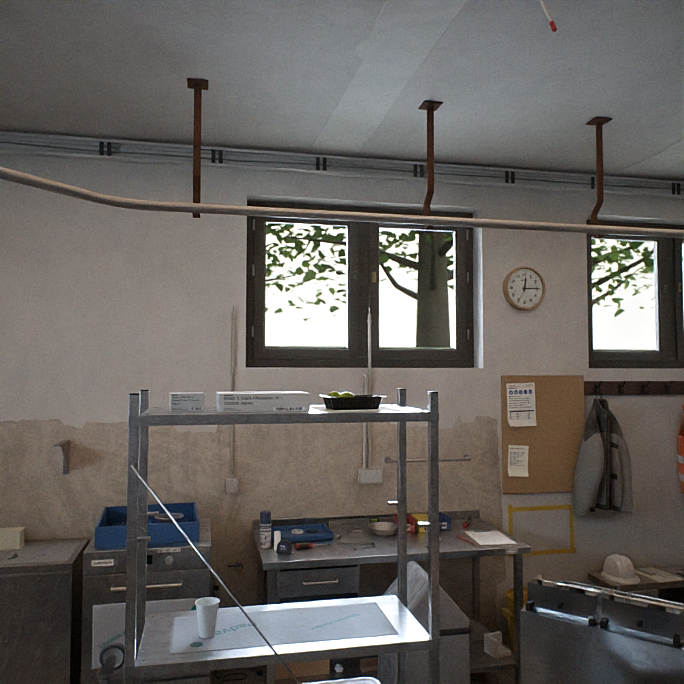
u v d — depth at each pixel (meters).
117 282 3.880
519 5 2.468
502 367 4.385
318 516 4.070
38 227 3.800
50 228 3.814
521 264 4.451
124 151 3.920
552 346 4.472
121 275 3.887
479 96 3.291
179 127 3.720
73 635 3.324
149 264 3.924
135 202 3.022
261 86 3.179
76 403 3.799
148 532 3.197
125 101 3.360
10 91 3.241
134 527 1.932
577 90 3.218
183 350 3.943
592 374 4.528
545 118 3.577
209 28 2.638
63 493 3.760
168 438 3.899
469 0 2.435
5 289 3.746
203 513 3.922
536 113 3.508
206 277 3.993
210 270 4.000
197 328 3.967
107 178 3.896
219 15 2.541
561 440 4.434
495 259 4.411
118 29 2.647
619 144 3.988
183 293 3.959
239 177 4.065
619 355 4.729
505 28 2.634
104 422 3.828
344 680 2.418
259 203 4.235
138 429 1.948
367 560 3.394
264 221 4.221
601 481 4.364
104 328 3.852
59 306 3.804
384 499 4.166
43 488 3.738
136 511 1.935
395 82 3.126
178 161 3.933
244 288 4.040
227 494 3.957
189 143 3.983
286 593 3.311
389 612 2.322
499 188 4.442
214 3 2.458
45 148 3.825
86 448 3.798
